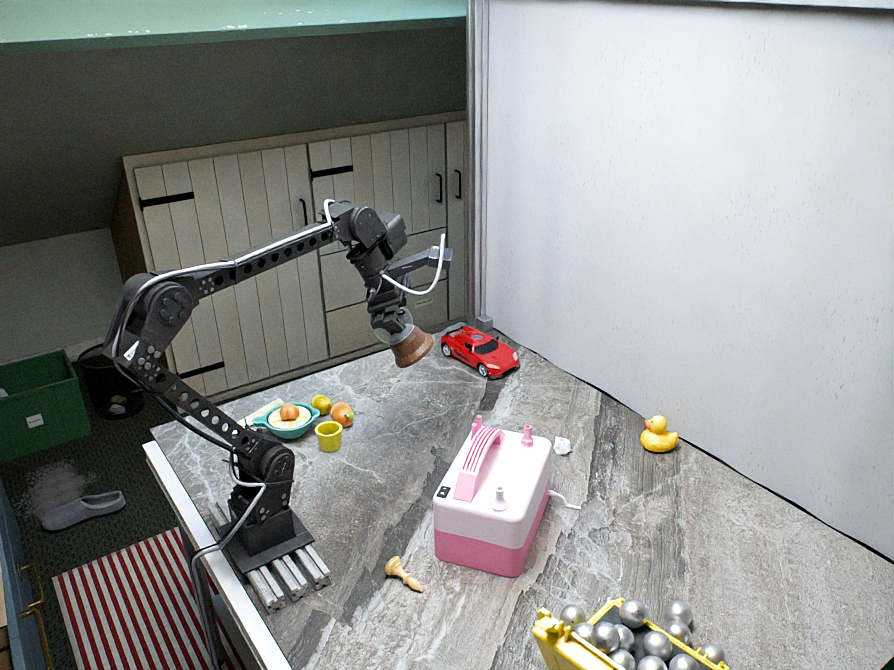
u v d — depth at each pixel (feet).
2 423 9.408
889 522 4.334
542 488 4.579
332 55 8.001
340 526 4.671
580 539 4.552
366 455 5.335
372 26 6.585
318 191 10.441
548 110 5.711
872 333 4.084
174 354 10.112
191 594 7.556
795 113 4.101
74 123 7.617
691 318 5.098
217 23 5.795
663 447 5.280
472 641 3.880
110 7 5.418
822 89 3.937
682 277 5.055
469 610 4.064
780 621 3.984
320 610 4.071
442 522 4.255
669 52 4.660
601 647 3.402
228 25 5.837
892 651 3.809
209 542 4.566
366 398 6.025
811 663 3.747
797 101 4.073
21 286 11.144
